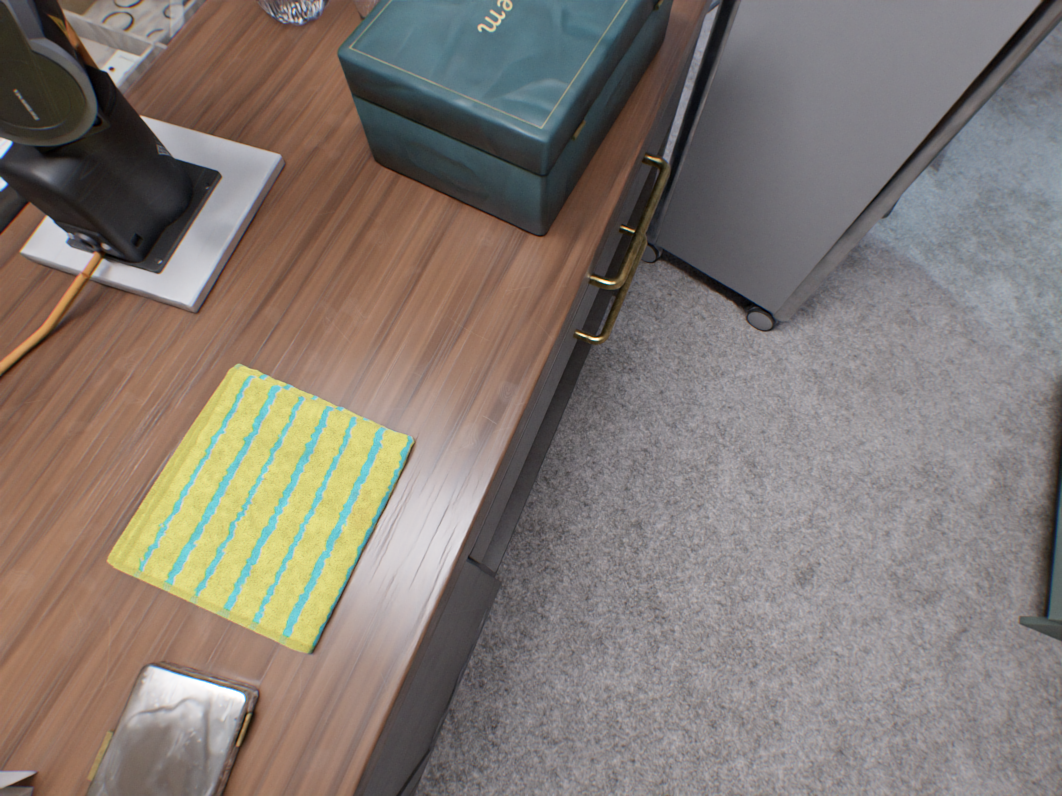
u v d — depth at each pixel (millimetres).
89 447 364
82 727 310
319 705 314
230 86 470
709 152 1067
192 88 469
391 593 334
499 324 395
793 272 1175
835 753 1090
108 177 351
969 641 1159
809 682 1132
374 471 350
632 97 468
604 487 1265
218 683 304
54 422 370
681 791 1067
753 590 1191
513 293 404
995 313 1420
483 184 397
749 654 1149
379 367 384
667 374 1359
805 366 1368
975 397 1342
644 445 1299
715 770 1079
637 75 455
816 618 1173
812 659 1146
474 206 426
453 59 353
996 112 1647
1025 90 1677
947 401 1338
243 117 459
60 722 311
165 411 372
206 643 324
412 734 637
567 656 1146
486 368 384
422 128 376
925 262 1470
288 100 465
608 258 689
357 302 401
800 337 1395
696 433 1309
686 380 1354
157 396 376
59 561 340
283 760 305
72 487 355
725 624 1168
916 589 1193
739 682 1131
